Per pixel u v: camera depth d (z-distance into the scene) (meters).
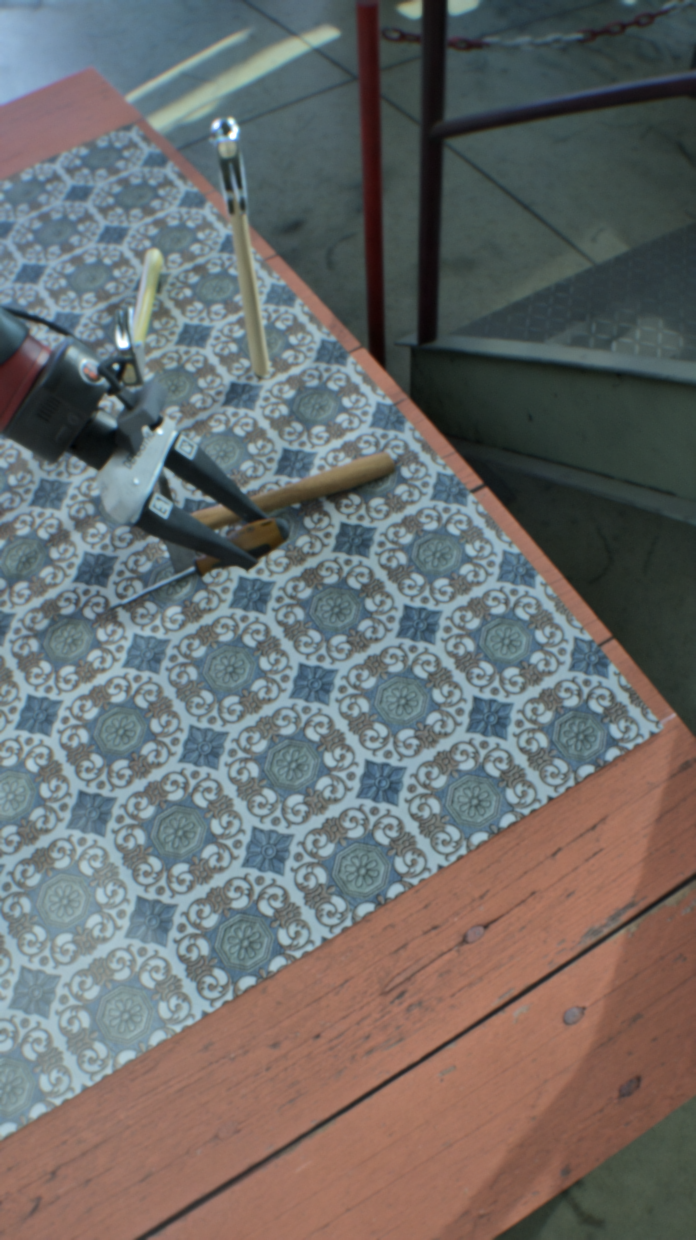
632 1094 0.954
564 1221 1.670
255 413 1.252
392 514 1.192
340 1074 0.965
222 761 1.080
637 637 2.068
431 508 1.194
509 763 1.076
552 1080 0.960
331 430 1.240
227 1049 0.974
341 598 1.150
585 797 1.063
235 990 0.993
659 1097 0.952
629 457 1.683
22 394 0.774
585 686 1.107
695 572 2.125
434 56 1.383
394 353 2.358
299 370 1.278
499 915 1.019
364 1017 0.984
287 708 1.102
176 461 0.888
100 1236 0.911
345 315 2.409
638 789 1.065
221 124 0.992
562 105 1.233
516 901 1.024
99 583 1.164
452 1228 0.913
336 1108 0.953
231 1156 0.938
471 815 1.055
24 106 1.540
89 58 2.913
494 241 2.508
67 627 1.143
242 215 1.045
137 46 2.929
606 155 2.656
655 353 1.833
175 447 0.881
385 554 1.171
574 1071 0.963
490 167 2.630
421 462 1.220
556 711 1.097
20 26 3.031
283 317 1.315
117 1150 0.940
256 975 0.998
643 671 2.040
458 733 1.089
